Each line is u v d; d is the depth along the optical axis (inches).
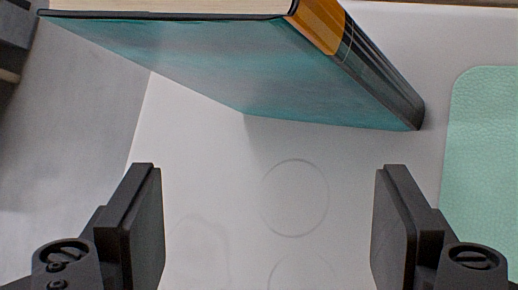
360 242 17.86
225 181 20.56
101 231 4.66
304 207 18.95
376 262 5.97
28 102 77.18
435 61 17.82
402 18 18.59
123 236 4.74
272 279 19.01
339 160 18.69
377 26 18.94
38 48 78.28
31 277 4.13
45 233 71.19
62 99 74.22
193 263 20.55
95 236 4.67
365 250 17.74
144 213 5.30
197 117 21.67
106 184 68.03
